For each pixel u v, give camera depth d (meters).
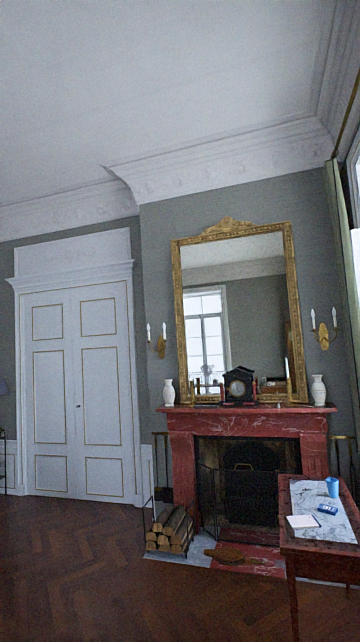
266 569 2.381
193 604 2.101
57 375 3.906
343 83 2.263
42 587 2.339
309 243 2.905
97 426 3.696
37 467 3.907
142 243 3.406
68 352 3.879
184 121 2.744
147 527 3.038
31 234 4.142
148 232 3.394
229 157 3.074
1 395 4.134
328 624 1.893
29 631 1.972
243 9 1.852
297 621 1.463
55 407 3.883
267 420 2.778
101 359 3.741
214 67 2.228
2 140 2.842
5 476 3.963
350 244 2.441
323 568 1.450
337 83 2.300
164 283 3.300
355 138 2.339
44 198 3.869
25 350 4.071
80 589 2.296
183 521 2.745
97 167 3.349
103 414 3.684
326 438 2.754
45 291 4.010
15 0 1.732
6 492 3.955
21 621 2.051
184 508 2.864
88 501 3.642
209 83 2.361
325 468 2.646
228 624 1.935
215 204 3.195
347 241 2.455
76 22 1.867
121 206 3.742
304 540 1.516
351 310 2.415
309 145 2.891
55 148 2.998
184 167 3.204
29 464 3.935
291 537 1.545
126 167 3.300
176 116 2.679
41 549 2.797
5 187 3.631
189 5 1.812
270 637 1.833
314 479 2.164
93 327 3.802
